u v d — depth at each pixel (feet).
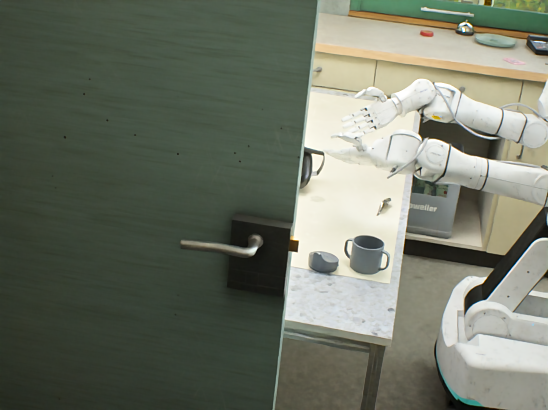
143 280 5.255
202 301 5.239
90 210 5.127
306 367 9.935
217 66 4.636
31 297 5.454
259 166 4.822
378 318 6.314
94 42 4.706
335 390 9.588
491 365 8.130
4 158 5.092
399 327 10.908
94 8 4.630
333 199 8.185
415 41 12.026
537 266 8.344
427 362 10.254
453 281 12.145
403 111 8.468
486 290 8.698
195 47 4.616
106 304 5.373
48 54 4.782
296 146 4.736
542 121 8.542
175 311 5.303
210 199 4.957
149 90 4.760
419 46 11.777
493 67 11.161
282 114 4.677
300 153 4.748
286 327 6.253
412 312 11.272
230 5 4.492
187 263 5.153
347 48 11.401
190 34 4.592
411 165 6.990
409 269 12.351
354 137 7.291
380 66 11.514
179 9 4.549
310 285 6.663
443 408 9.472
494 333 8.589
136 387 5.588
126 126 4.870
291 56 4.542
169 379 5.515
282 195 4.867
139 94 4.779
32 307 5.483
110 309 5.383
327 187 8.436
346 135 7.299
